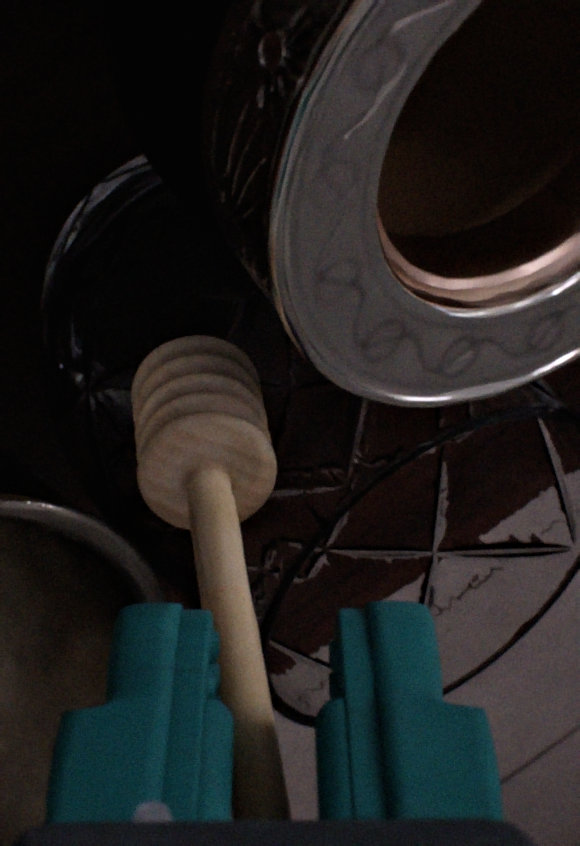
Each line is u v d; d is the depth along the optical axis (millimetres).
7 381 363
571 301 270
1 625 341
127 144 340
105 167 341
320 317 241
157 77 245
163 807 105
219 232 261
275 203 222
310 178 223
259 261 239
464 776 160
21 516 267
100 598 319
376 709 171
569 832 2635
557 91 294
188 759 164
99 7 317
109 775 160
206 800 158
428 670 179
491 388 273
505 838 100
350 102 218
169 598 441
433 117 305
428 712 169
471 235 272
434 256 264
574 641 2249
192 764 163
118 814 155
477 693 2198
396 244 258
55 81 322
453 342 261
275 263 228
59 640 334
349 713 171
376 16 211
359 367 252
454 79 306
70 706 333
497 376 272
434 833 100
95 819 154
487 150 298
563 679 2301
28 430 376
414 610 190
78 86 325
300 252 230
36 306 355
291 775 2079
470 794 157
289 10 219
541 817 2544
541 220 273
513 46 301
